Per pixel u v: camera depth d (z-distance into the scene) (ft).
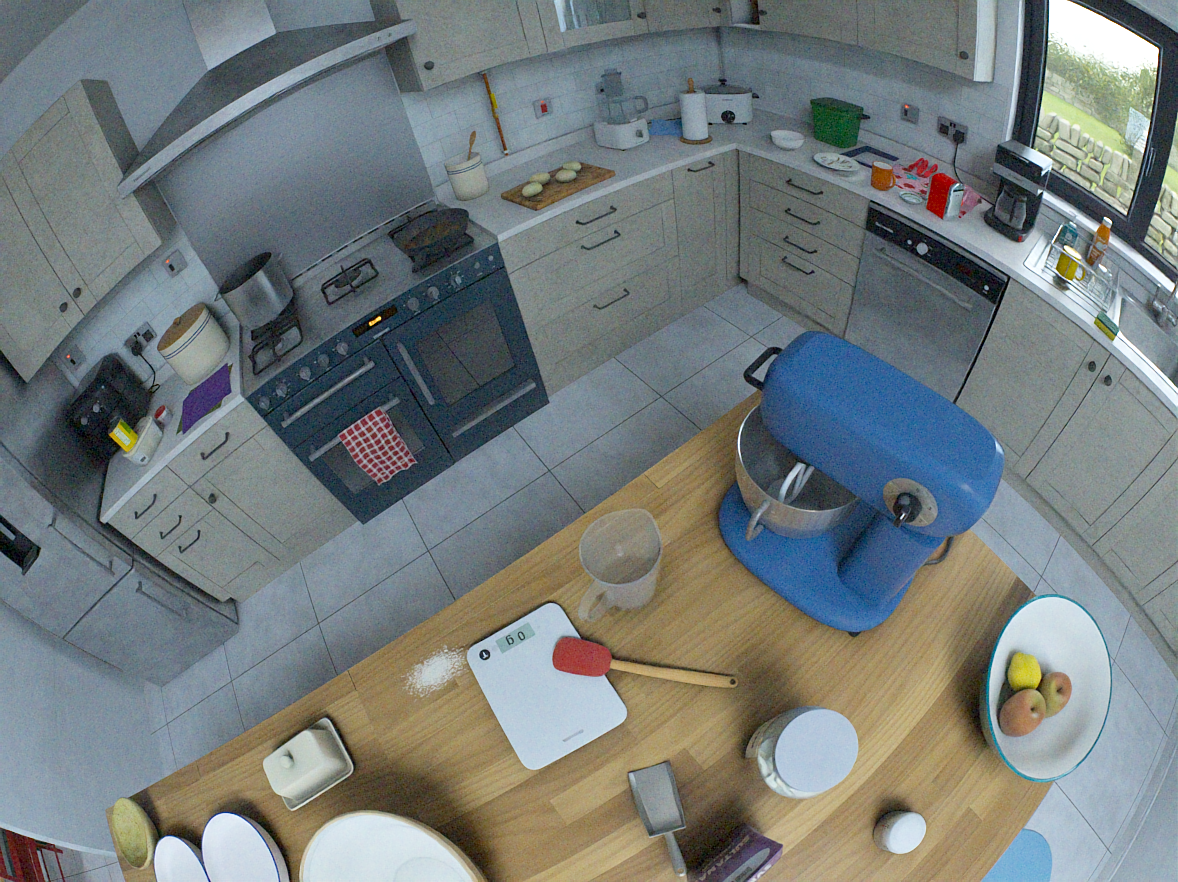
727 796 1.723
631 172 5.577
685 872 1.452
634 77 6.398
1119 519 3.227
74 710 3.335
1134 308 2.918
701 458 2.846
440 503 6.692
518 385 6.644
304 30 2.988
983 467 1.248
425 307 5.094
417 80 4.150
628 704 2.083
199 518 4.717
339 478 5.734
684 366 7.471
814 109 5.445
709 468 2.795
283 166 4.578
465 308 5.397
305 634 5.709
